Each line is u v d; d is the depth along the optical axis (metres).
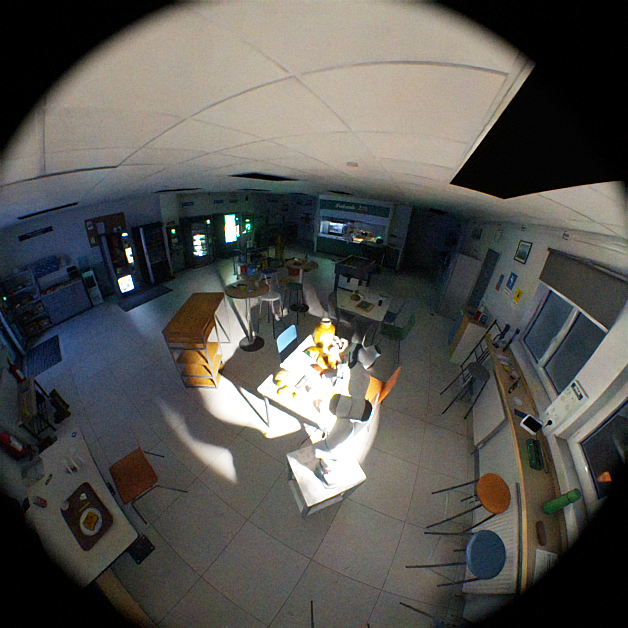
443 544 1.092
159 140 0.816
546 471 0.743
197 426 2.112
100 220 3.829
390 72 0.316
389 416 2.418
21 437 1.027
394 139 0.838
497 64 0.152
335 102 0.548
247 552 1.115
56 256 3.101
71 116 0.287
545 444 0.904
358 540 1.240
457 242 6.777
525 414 1.182
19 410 1.153
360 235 9.632
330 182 3.379
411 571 0.946
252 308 4.553
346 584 0.919
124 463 1.225
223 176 2.758
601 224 0.565
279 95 0.513
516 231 2.275
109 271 4.190
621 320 0.509
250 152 1.387
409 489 1.617
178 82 0.346
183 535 1.127
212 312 2.443
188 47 0.213
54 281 3.223
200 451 1.862
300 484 1.119
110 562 0.473
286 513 1.447
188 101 0.478
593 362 0.706
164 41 0.171
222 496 1.508
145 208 4.859
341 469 1.167
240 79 0.393
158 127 0.643
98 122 0.406
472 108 0.353
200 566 0.939
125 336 3.329
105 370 2.547
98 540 0.546
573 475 0.562
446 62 0.218
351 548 1.183
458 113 0.413
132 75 0.245
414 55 0.228
